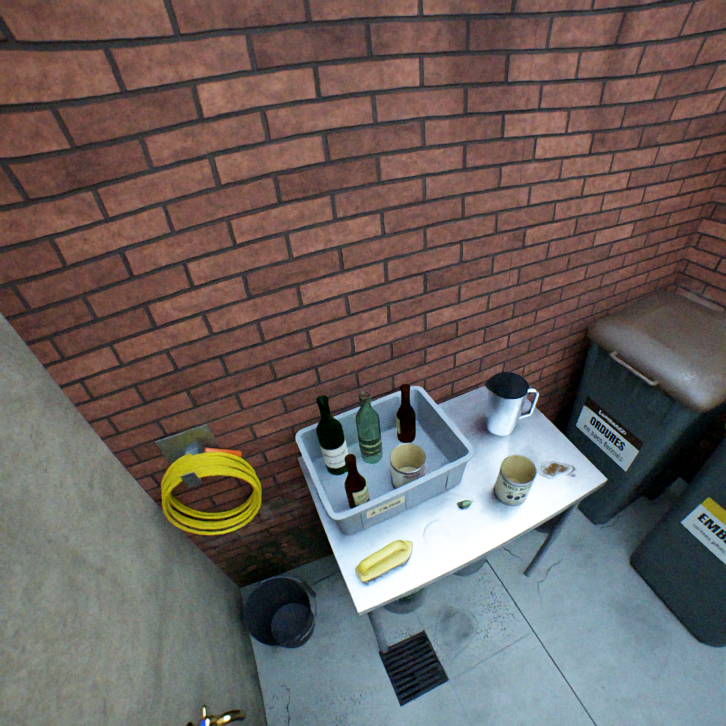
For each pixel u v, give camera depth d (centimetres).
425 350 119.3
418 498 102.5
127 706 62.9
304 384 108.2
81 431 82.5
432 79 72.1
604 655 130.6
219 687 100.1
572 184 103.0
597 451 153.8
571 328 145.4
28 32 47.5
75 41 49.3
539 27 73.0
